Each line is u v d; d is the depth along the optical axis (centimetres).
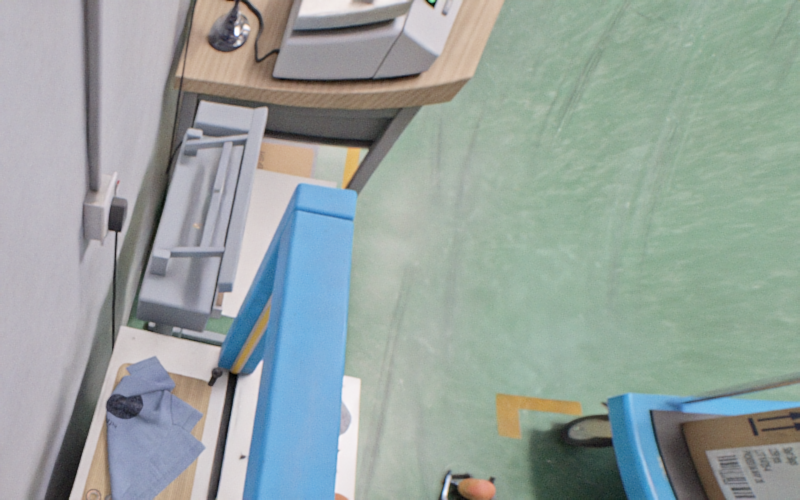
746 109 235.4
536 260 218.3
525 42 262.6
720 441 161.6
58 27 48.0
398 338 204.6
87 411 145.4
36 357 69.6
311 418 53.4
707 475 160.3
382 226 229.6
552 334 203.9
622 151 235.0
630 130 238.4
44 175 53.7
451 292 213.8
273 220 124.3
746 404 170.0
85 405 137.2
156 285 110.5
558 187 231.7
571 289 211.7
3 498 70.8
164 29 113.5
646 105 241.9
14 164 44.6
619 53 253.1
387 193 237.7
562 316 207.0
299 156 214.8
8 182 44.3
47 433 91.6
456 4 127.9
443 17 126.1
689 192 224.5
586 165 234.5
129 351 111.4
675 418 168.0
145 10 87.7
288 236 65.2
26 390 68.5
